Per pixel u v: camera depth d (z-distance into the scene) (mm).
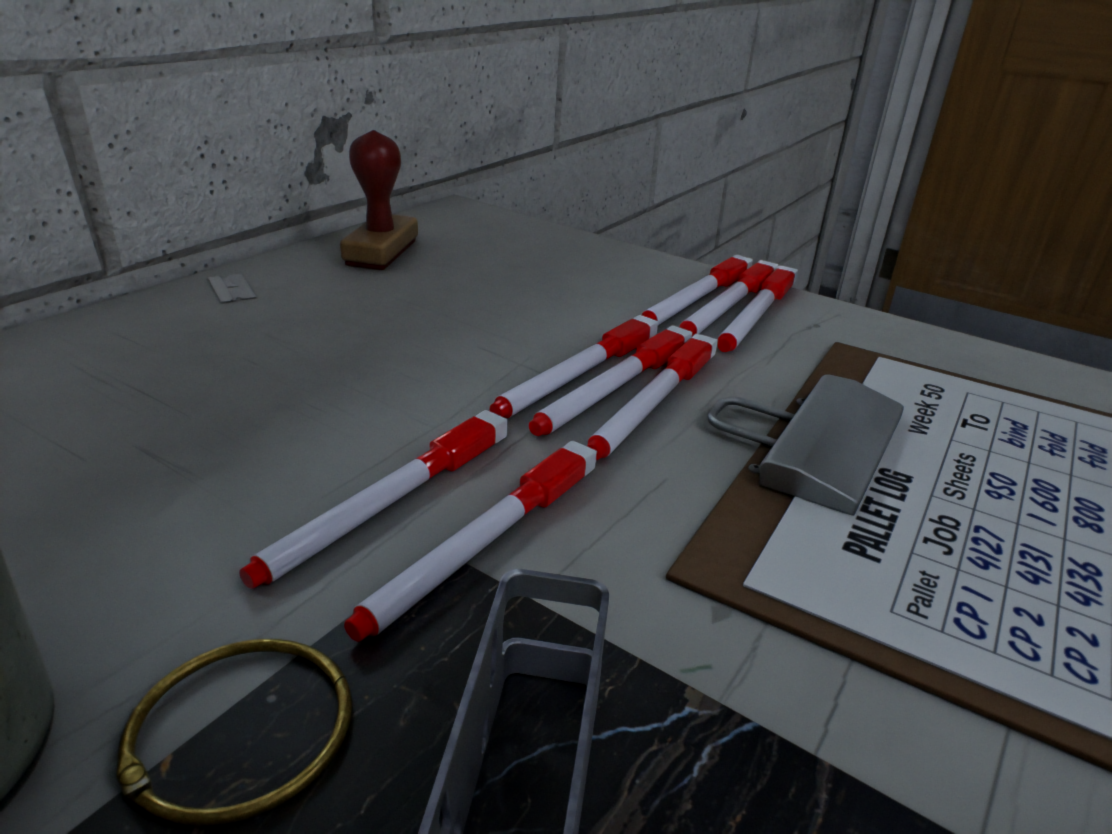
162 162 480
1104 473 353
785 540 302
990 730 241
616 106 866
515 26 696
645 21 857
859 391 379
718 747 229
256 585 268
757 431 375
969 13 2054
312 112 554
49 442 337
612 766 222
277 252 530
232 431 351
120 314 440
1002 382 430
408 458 341
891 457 354
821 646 264
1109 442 375
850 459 334
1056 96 2024
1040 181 2111
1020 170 2126
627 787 217
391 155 499
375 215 519
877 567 292
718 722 236
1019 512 325
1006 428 380
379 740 224
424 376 401
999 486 340
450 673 245
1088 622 275
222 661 246
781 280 510
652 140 956
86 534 291
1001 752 234
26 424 347
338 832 202
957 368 441
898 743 235
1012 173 2138
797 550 297
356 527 301
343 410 370
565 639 259
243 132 517
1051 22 1972
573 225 875
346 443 348
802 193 1483
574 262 546
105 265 478
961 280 2313
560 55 762
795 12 1175
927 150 2275
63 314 436
